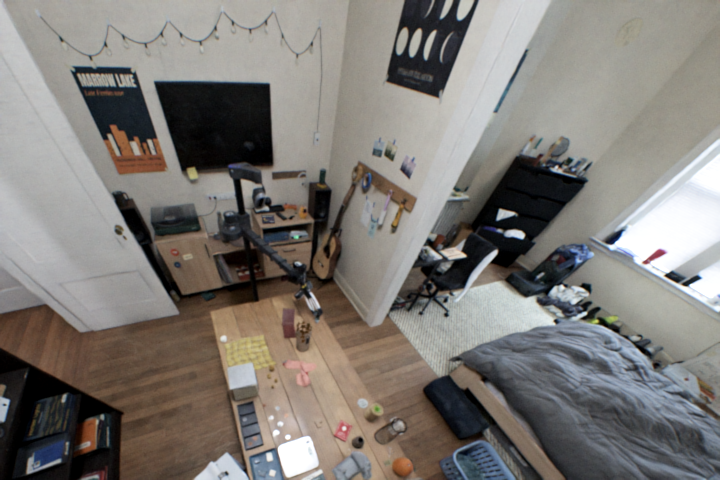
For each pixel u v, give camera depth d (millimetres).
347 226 2357
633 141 2208
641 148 2177
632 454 1247
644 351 2478
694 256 2131
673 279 2254
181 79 1503
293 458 984
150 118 1602
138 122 1594
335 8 1468
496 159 2847
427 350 2366
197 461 1635
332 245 2409
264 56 1552
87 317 2066
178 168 1906
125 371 2000
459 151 1196
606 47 1907
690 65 1753
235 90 1596
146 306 2193
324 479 923
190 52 1418
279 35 1492
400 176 1566
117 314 2153
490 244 2086
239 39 1446
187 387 1954
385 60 1377
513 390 1516
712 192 1927
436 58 1112
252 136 1854
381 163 1685
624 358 1637
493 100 1034
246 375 1042
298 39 1538
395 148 1529
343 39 1611
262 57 1553
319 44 1593
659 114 2004
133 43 1302
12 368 1076
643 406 1331
